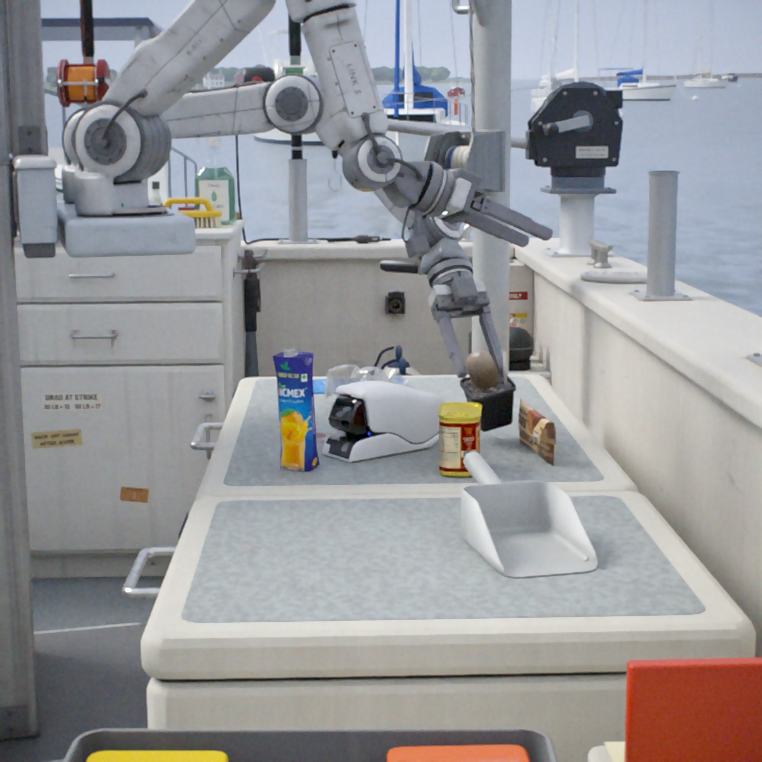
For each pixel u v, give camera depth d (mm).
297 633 1308
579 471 1910
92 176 1853
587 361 2842
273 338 3793
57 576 3449
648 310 2358
